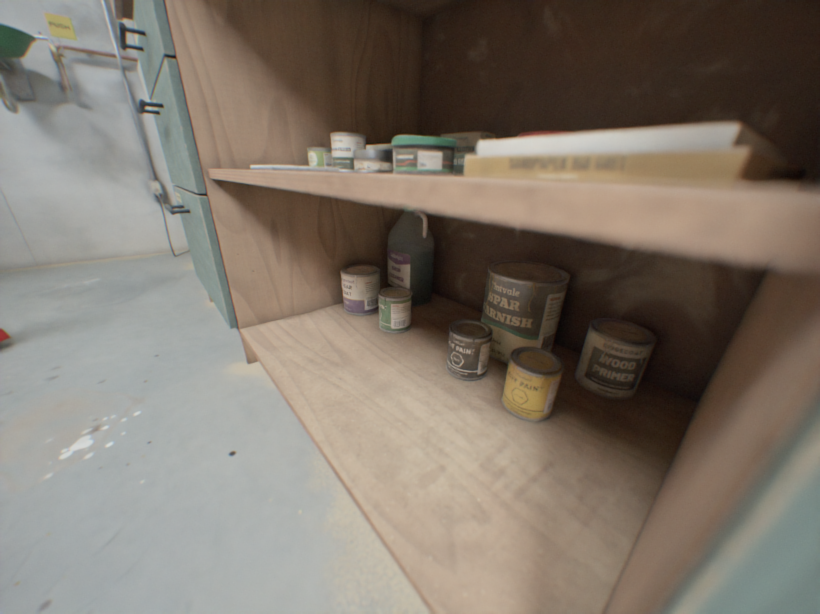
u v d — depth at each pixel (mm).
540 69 625
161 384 728
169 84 562
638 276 586
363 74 759
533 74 637
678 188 91
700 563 94
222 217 667
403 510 367
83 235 1606
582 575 310
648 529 262
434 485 398
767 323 172
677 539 121
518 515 365
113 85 1500
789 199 75
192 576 385
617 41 521
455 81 782
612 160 226
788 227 76
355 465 422
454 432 482
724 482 94
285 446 577
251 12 584
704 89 458
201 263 898
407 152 437
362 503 373
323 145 754
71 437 575
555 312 621
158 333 950
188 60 550
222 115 609
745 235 82
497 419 511
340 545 425
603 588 300
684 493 164
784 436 79
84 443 563
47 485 486
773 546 72
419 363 655
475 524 354
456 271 947
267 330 768
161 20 515
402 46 800
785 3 383
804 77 387
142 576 383
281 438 594
